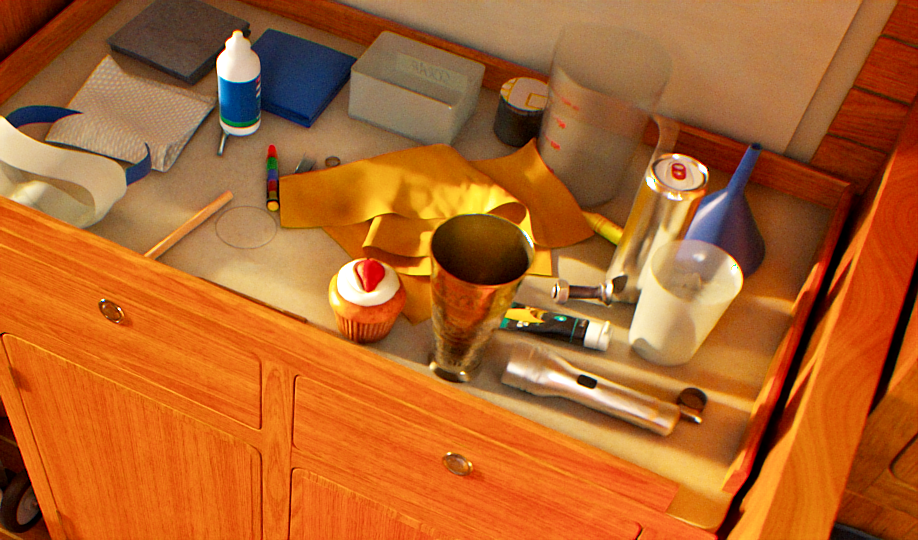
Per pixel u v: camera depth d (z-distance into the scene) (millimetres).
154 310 1046
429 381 937
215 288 987
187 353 1117
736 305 1051
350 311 960
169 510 1440
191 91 1191
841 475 756
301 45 1223
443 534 1149
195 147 1146
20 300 1200
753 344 1024
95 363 1229
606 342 989
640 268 999
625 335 1023
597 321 1032
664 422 937
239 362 1083
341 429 1087
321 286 1042
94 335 1181
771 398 942
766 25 1033
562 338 1004
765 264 1084
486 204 1077
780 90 1075
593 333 991
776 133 1112
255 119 1143
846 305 848
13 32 1182
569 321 998
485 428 943
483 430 946
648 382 992
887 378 823
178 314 1031
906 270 872
